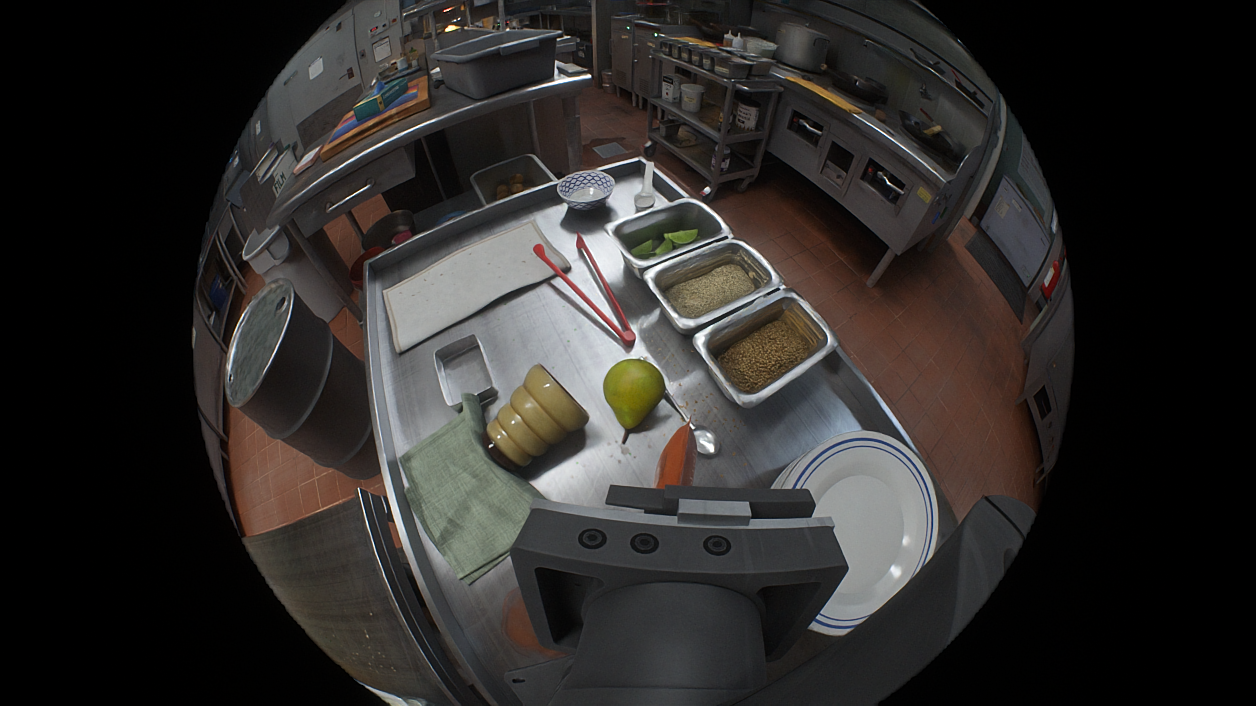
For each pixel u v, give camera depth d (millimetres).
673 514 105
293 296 677
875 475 313
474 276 527
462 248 561
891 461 311
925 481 289
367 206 2124
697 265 483
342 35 1582
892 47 1117
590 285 526
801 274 1721
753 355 426
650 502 108
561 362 454
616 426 408
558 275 511
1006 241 1990
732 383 369
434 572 298
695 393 432
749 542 89
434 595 267
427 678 202
